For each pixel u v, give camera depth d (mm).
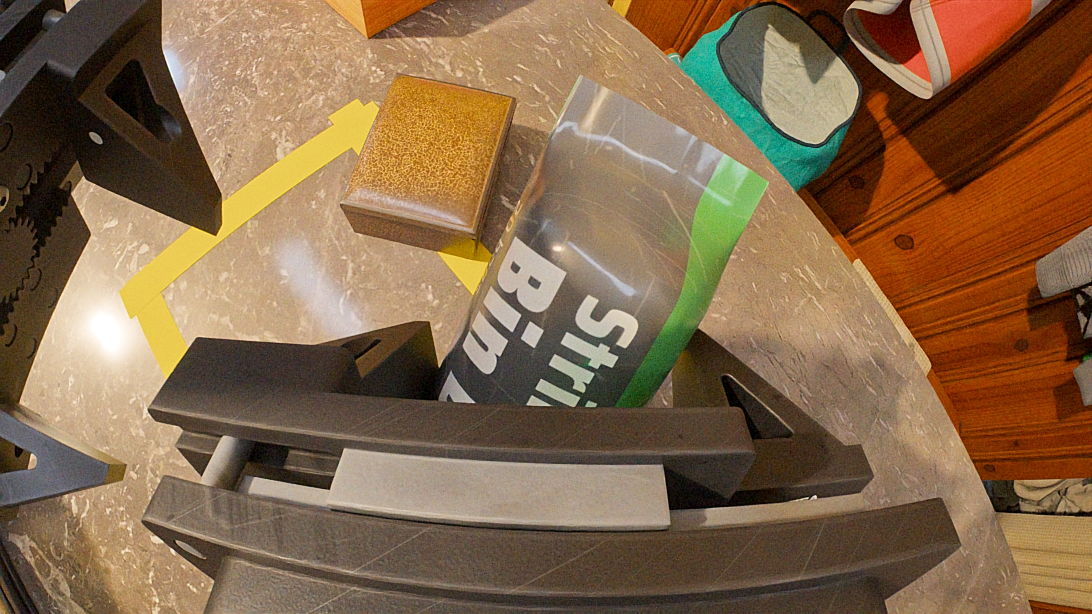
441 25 348
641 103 357
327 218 294
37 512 200
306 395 59
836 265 352
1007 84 417
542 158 103
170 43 308
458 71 338
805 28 543
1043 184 442
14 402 71
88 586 198
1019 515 867
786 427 85
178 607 213
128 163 79
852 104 558
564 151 103
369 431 55
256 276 277
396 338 95
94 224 261
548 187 95
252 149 297
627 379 91
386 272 292
